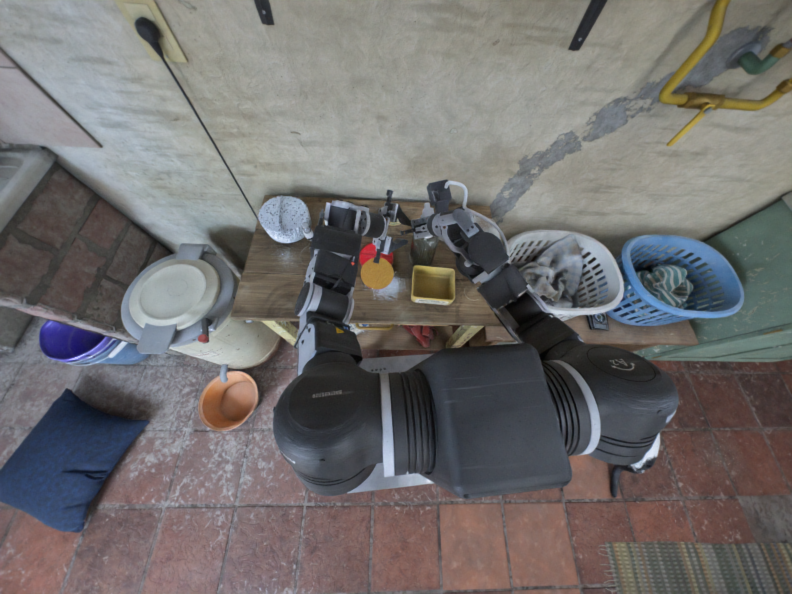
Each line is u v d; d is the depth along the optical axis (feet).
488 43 1.876
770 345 3.867
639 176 2.912
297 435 0.738
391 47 1.899
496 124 2.400
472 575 3.690
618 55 1.933
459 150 2.638
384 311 2.593
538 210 3.404
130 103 2.245
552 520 4.004
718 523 4.118
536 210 3.404
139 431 3.958
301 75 2.058
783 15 1.729
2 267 2.389
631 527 4.036
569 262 3.642
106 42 1.874
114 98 2.209
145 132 2.477
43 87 2.133
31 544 3.533
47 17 1.753
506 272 1.587
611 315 3.770
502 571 3.727
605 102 2.225
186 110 2.297
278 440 0.762
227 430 4.225
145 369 4.514
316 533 3.771
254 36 1.845
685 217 3.508
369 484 2.755
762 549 4.006
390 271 2.725
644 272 3.727
